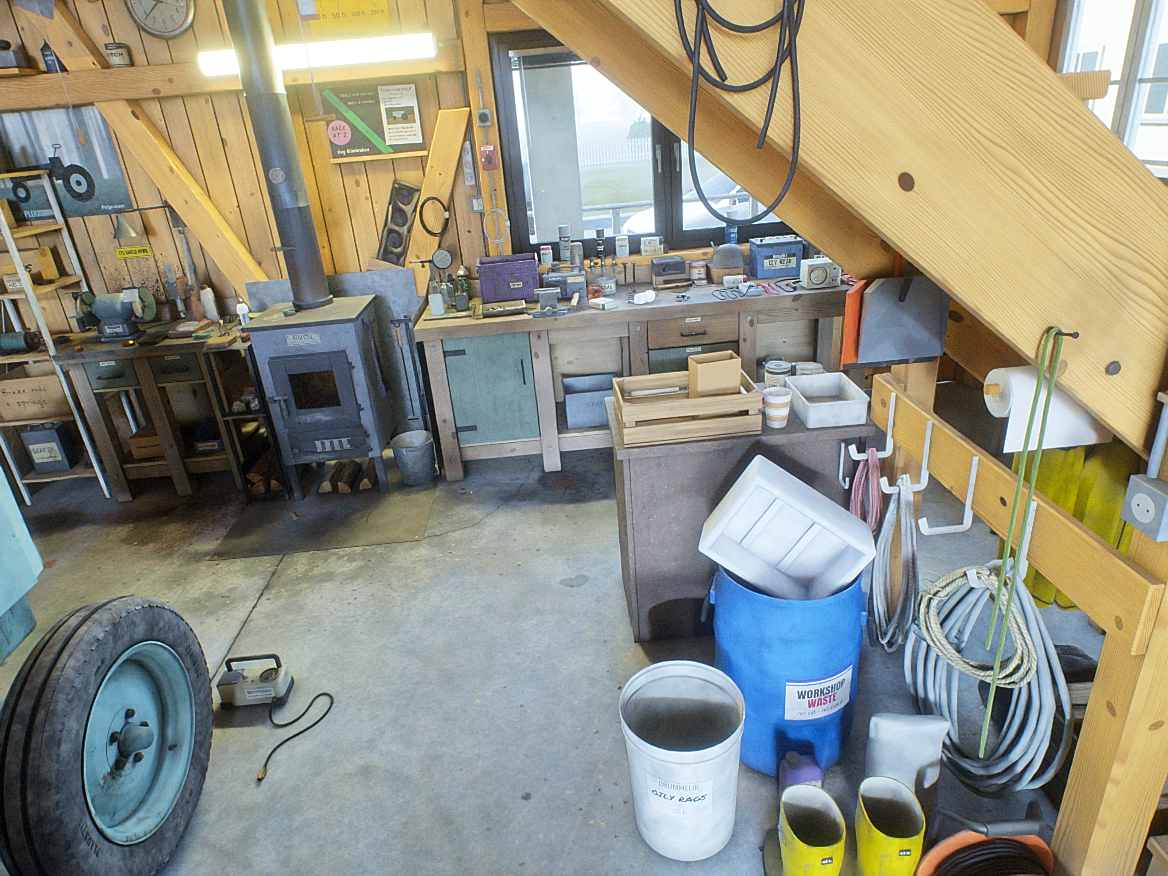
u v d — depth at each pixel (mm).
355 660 2673
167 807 1970
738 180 1840
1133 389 1215
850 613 1868
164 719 2095
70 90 3619
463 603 2938
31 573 2083
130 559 3467
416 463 3873
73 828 1593
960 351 2059
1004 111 1028
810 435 2317
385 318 4124
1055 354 1164
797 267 3956
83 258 4070
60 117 3782
